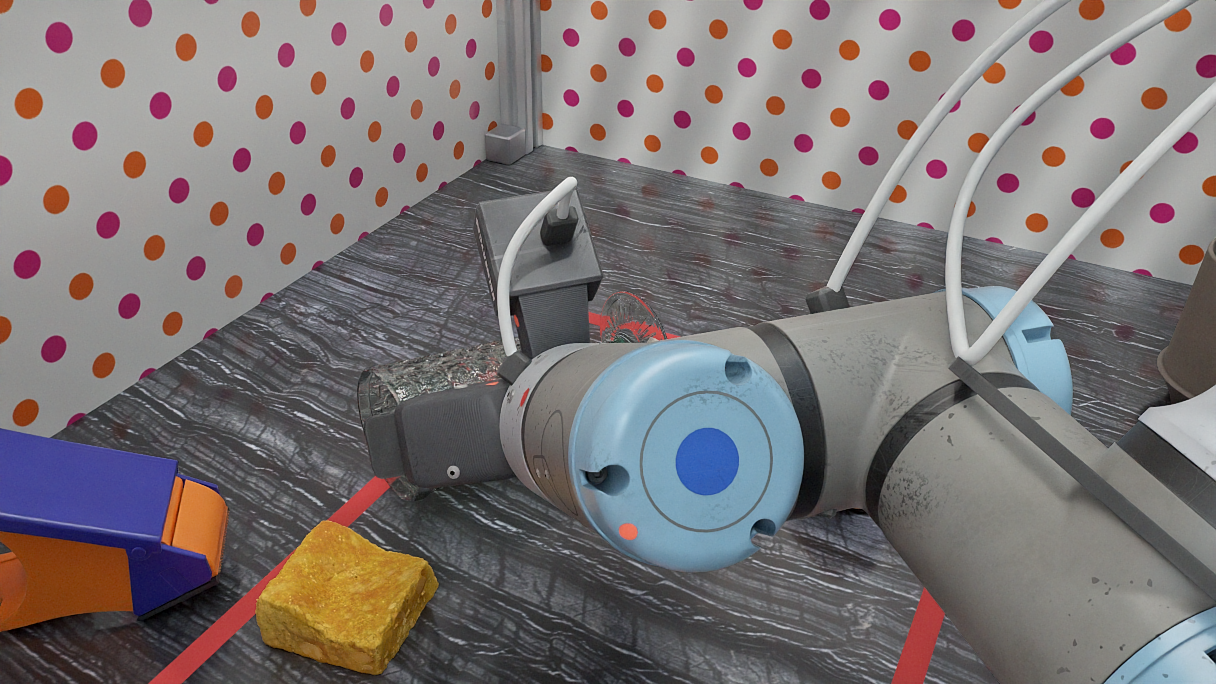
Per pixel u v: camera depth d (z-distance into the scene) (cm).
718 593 54.9
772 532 29.4
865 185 91.2
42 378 63.3
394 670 50.5
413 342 74.4
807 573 56.2
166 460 54.6
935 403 30.4
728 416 28.7
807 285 81.9
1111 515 25.1
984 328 33.3
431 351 73.5
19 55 56.8
